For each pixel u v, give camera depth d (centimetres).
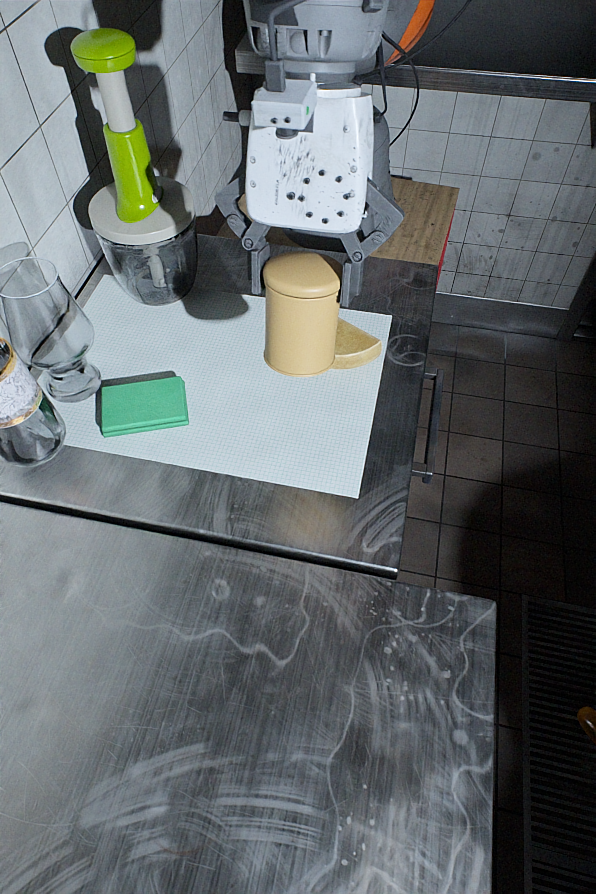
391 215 49.5
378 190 49.0
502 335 193.7
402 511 64.4
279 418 72.0
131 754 51.0
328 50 41.4
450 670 54.7
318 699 53.4
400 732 51.8
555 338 192.6
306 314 53.8
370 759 50.6
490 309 188.9
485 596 142.3
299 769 50.2
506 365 185.9
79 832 47.8
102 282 87.0
